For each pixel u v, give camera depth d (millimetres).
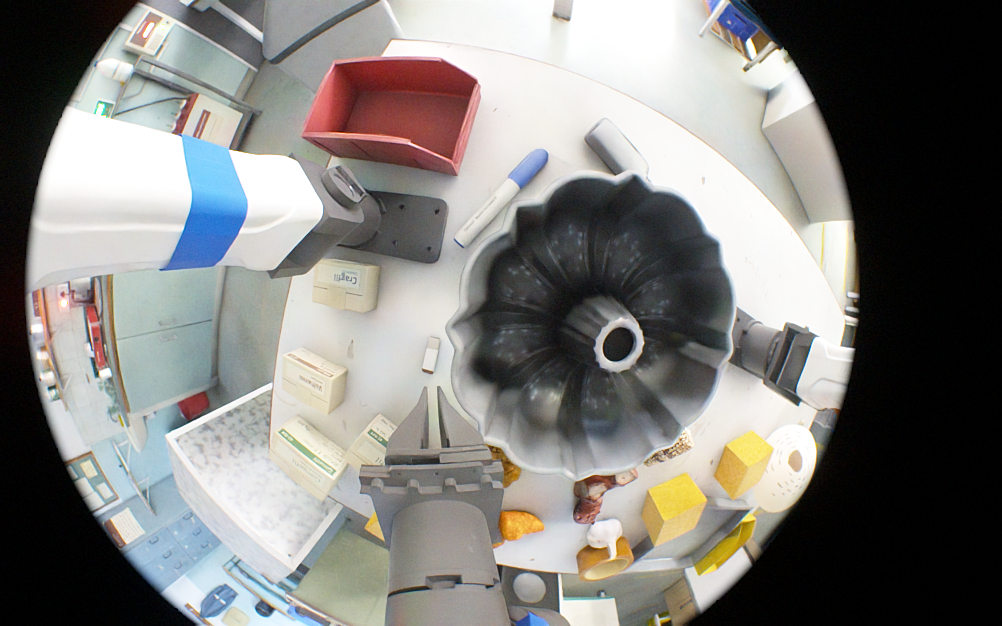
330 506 567
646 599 867
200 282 1150
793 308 175
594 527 254
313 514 512
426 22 984
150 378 865
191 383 1196
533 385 274
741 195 200
